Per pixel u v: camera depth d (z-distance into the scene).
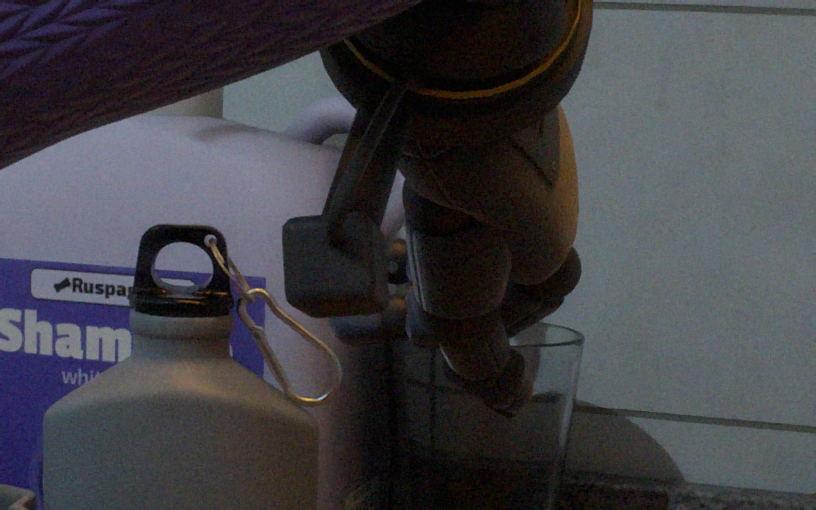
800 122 0.691
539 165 0.386
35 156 0.631
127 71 0.277
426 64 0.310
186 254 0.606
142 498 0.504
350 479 0.643
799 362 0.699
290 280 0.287
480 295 0.399
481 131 0.340
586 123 0.729
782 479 0.706
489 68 0.311
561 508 0.722
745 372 0.709
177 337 0.509
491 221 0.385
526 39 0.301
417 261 0.397
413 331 0.455
